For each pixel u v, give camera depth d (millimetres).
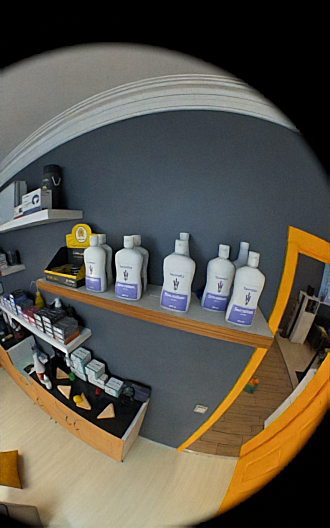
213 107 263
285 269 368
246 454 654
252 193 371
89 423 804
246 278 343
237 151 329
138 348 900
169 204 571
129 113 451
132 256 520
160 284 711
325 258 221
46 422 1443
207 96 230
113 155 602
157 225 630
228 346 606
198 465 835
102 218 755
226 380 647
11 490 476
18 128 530
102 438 832
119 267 557
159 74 203
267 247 406
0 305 1387
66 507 469
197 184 481
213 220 501
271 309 451
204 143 388
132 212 667
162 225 619
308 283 1840
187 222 560
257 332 344
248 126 234
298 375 1271
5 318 1776
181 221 571
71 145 682
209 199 479
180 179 508
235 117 243
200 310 494
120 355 1000
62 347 903
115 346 996
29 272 1281
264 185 326
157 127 446
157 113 408
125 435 708
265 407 1158
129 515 413
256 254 314
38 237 1071
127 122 492
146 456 1078
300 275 1974
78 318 1100
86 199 764
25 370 1353
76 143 663
